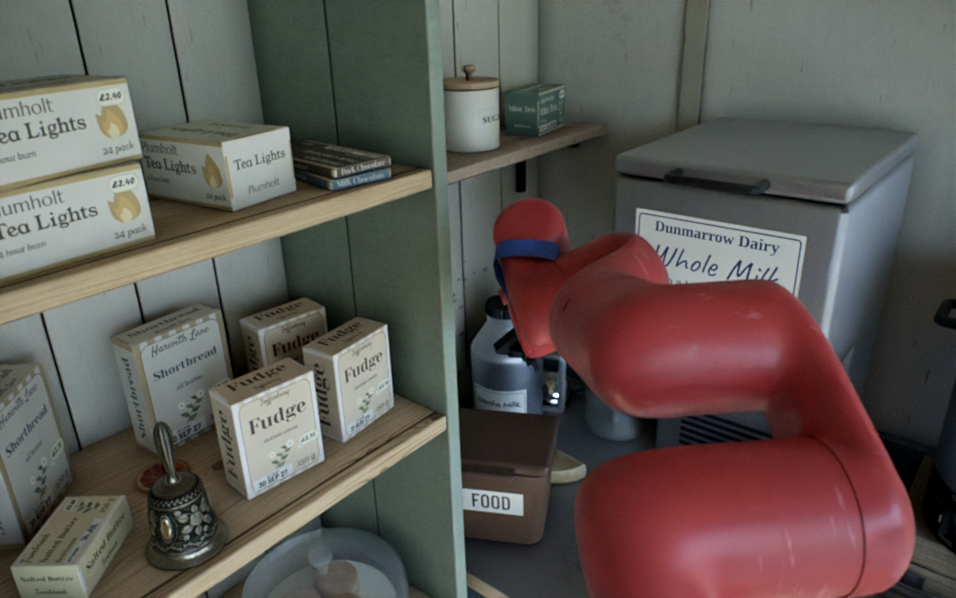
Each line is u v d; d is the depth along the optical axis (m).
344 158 0.784
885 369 1.211
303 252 1.034
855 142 1.002
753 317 0.433
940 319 0.930
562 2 1.374
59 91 0.536
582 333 0.467
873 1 1.057
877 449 0.380
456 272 1.397
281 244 1.063
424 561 1.089
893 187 0.984
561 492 1.262
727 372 0.429
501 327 1.323
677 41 1.258
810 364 0.420
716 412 0.453
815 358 0.419
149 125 0.874
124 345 0.825
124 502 0.745
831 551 0.358
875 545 0.359
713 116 1.259
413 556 1.104
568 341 0.502
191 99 0.907
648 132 1.346
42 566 0.658
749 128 1.119
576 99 1.420
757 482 0.367
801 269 0.871
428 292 0.890
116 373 0.913
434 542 1.056
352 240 0.953
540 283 0.693
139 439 0.887
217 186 0.683
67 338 0.856
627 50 1.321
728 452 0.385
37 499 0.762
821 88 1.137
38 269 0.546
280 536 0.765
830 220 0.833
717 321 0.431
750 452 0.384
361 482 0.845
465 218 1.380
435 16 0.764
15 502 0.722
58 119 0.539
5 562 0.720
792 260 0.875
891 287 1.164
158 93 0.873
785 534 0.357
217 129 0.723
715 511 0.357
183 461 0.859
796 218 0.857
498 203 1.449
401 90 0.812
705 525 0.354
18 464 0.731
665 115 1.314
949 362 1.145
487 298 1.494
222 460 0.867
